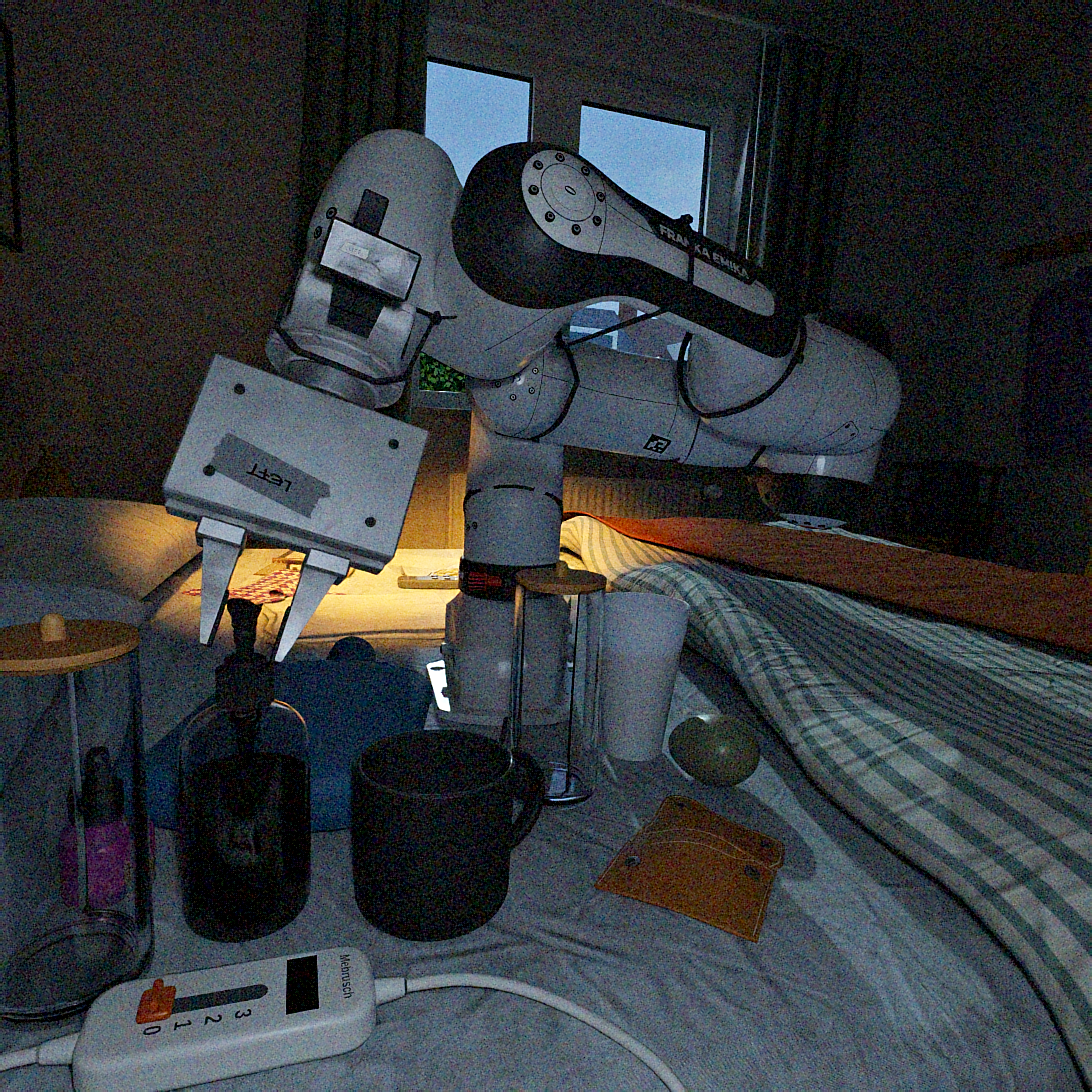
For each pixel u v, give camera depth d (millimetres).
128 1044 307
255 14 2284
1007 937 392
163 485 400
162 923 415
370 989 346
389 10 2222
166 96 2243
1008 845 418
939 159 3173
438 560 1636
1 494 1954
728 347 517
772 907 459
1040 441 2946
